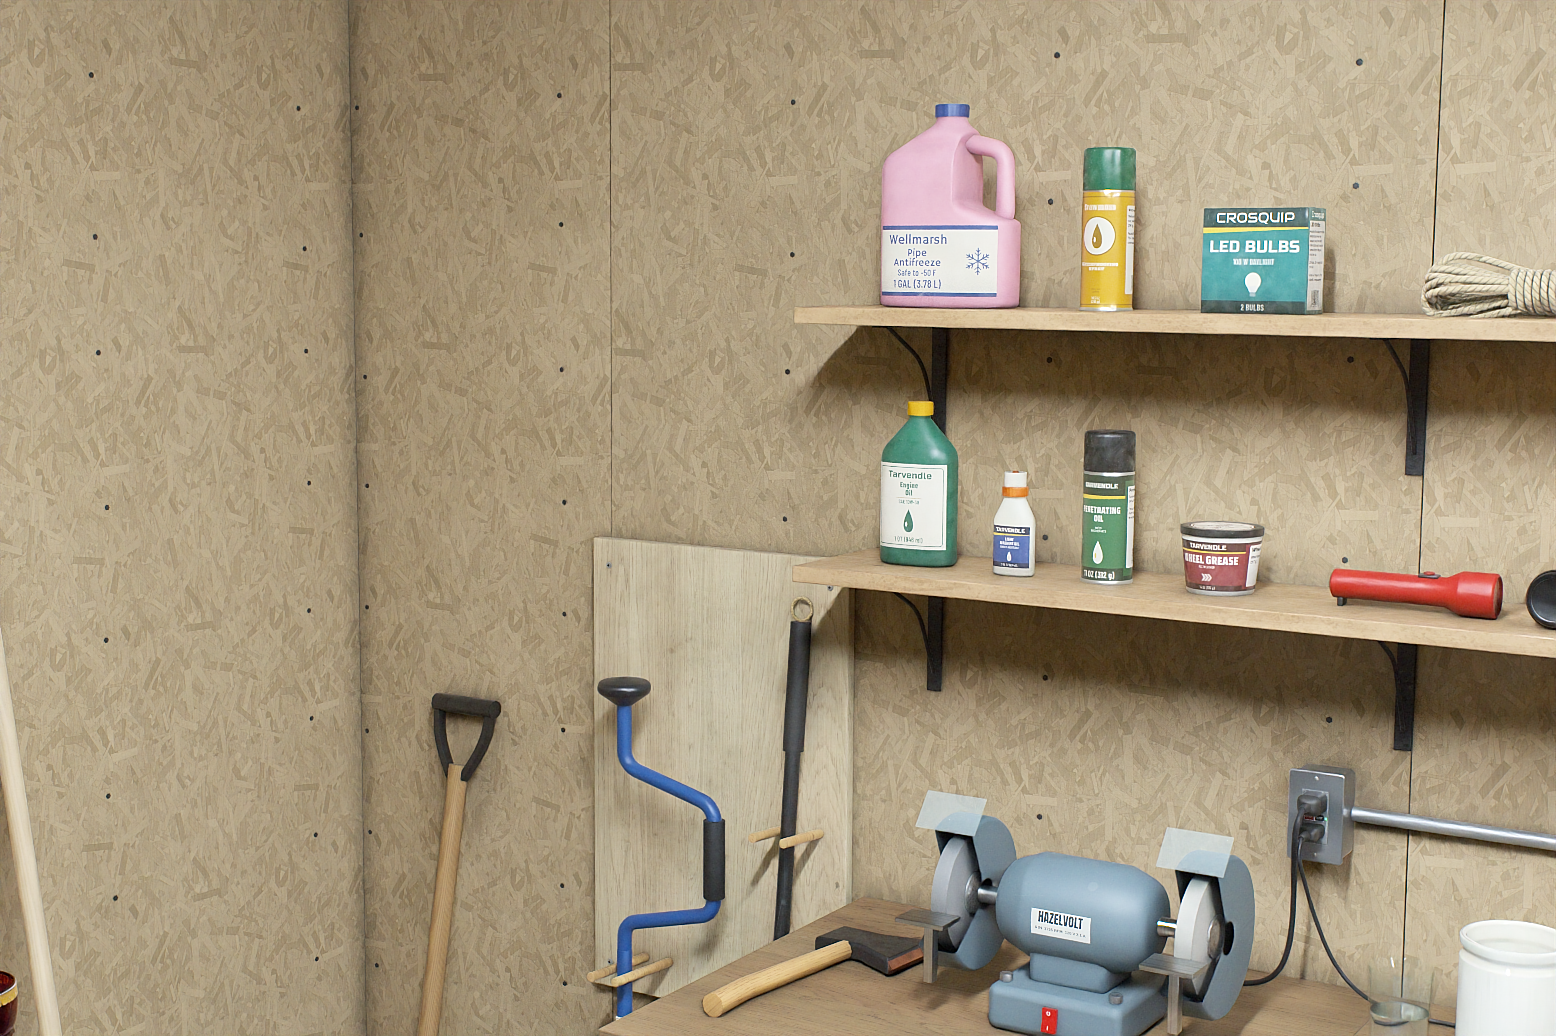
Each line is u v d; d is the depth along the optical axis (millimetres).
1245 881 2470
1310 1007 2596
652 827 3207
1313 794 2602
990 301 2682
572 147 3187
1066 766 2851
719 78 3036
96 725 3062
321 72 3353
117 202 3030
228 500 3248
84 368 3000
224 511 3242
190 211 3145
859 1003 2597
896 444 2784
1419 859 2609
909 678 2967
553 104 3197
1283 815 2696
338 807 3501
